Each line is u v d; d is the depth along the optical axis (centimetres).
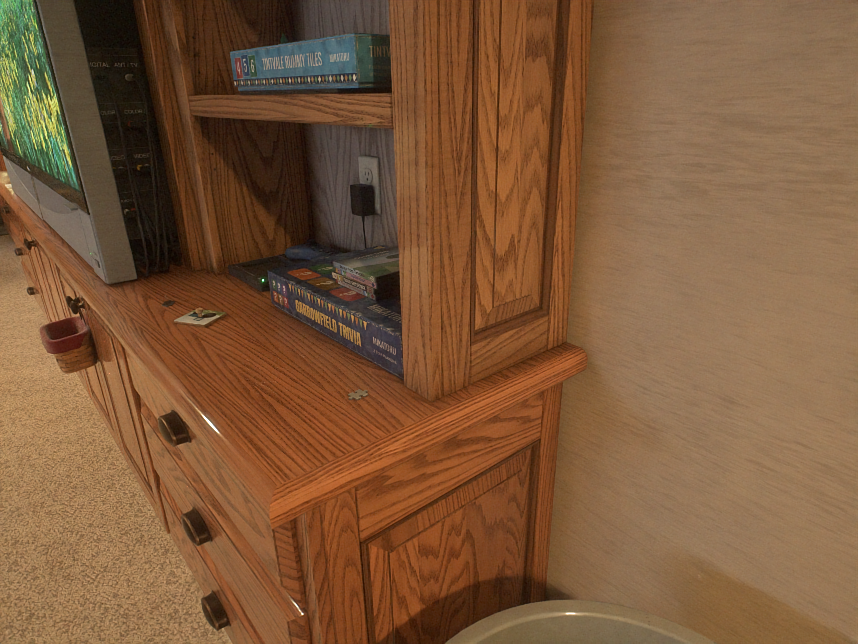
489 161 67.8
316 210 139.0
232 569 93.5
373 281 86.4
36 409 215.7
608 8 71.1
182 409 74.7
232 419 70.1
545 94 70.8
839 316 60.4
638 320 79.5
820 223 59.5
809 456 66.5
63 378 238.9
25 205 209.6
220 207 125.8
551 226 78.7
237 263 132.1
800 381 65.1
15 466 182.7
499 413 76.6
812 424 65.4
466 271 70.0
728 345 70.5
